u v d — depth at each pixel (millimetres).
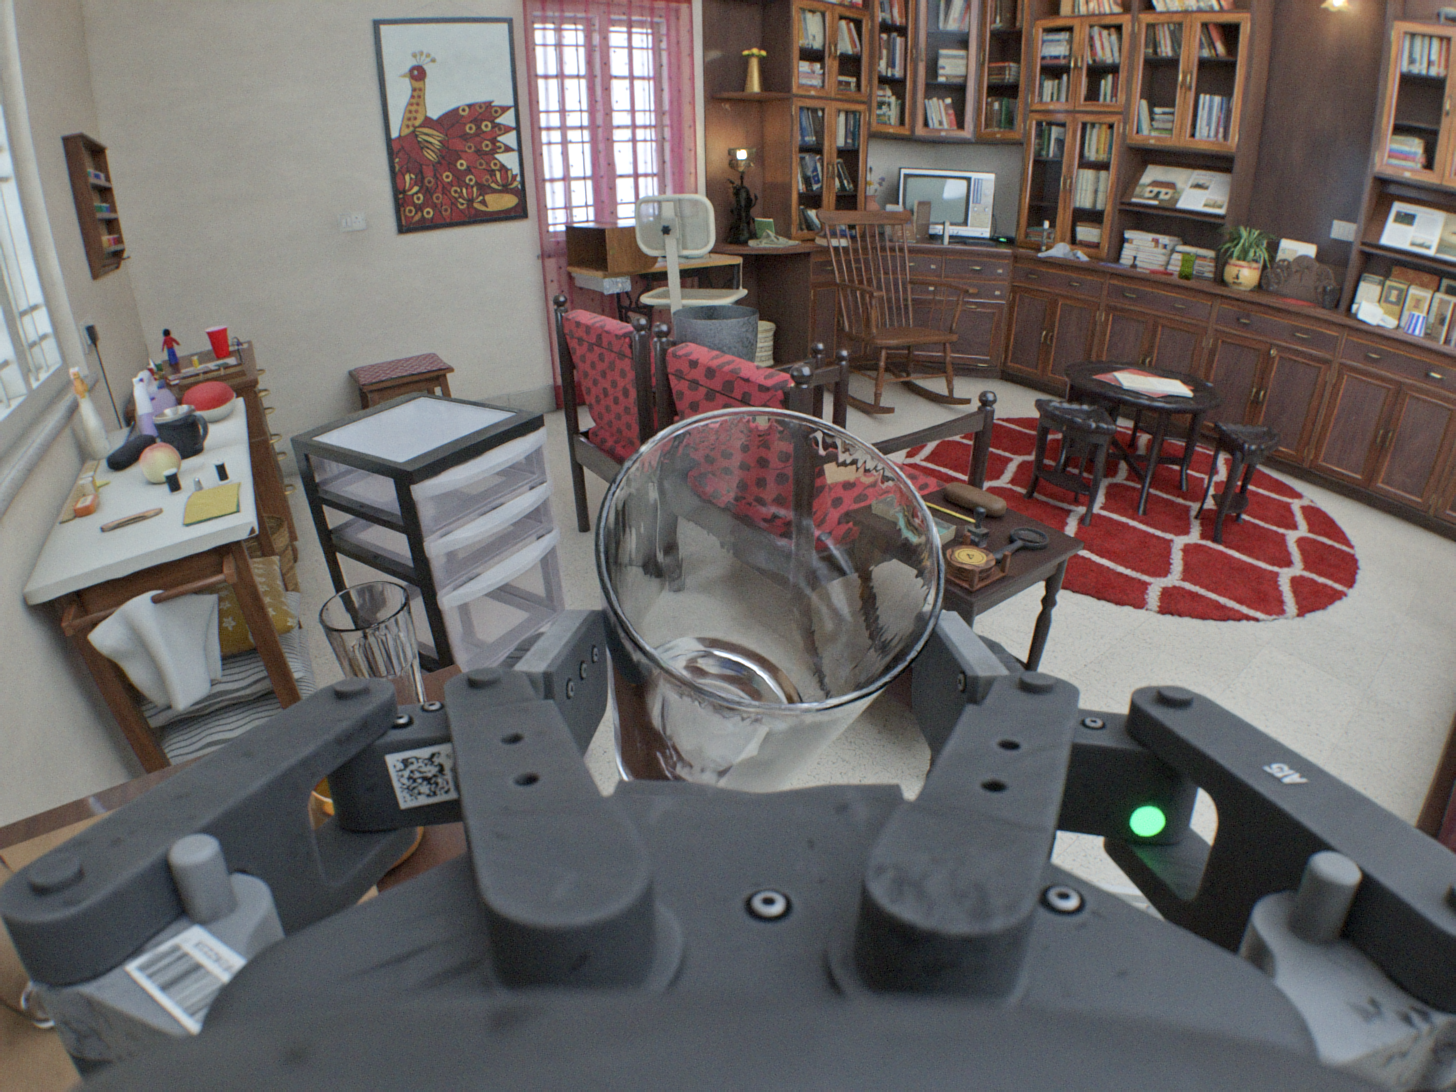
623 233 3194
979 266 4138
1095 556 2457
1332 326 2731
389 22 2678
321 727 85
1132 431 3357
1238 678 1844
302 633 1674
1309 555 2435
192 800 66
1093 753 89
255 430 2249
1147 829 88
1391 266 2720
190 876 56
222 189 2625
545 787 63
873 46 3849
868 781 1600
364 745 89
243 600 1176
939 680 122
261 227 2788
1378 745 1556
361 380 3020
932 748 125
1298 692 1770
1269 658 1913
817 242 4043
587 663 130
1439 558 2408
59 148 1605
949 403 3912
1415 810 1354
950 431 1745
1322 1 2482
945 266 4180
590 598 2296
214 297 2791
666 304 3252
